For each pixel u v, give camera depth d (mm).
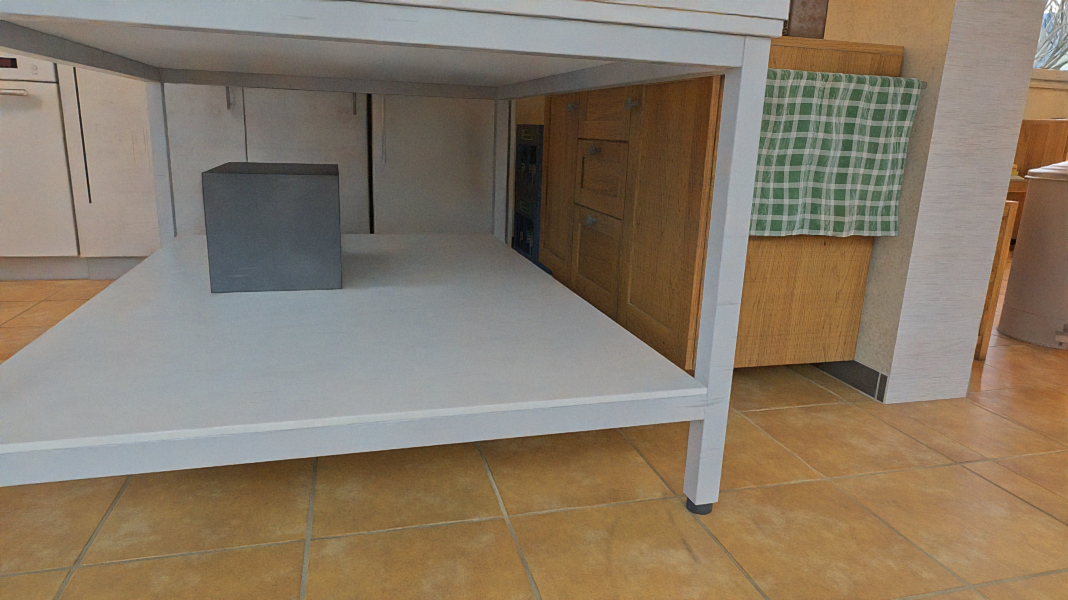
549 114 2627
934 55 1483
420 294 1593
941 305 1619
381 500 1141
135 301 1440
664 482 1238
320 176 1537
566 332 1339
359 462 1265
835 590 957
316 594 909
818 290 1637
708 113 1458
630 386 1067
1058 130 3847
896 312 1605
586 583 952
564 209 2491
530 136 2919
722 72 1050
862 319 1713
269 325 1309
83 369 1049
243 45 1346
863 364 1708
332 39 820
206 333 1246
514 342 1264
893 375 1632
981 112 1514
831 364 1819
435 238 2388
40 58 1307
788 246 1584
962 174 1542
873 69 1530
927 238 1560
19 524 1036
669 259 1673
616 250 1988
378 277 1752
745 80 965
